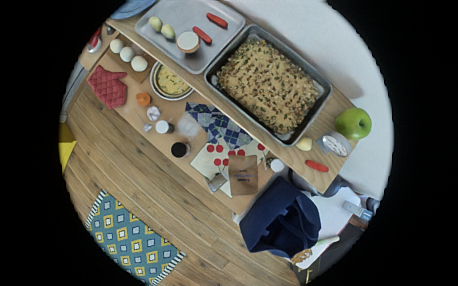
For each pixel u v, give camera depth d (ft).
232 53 1.081
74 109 5.220
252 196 2.191
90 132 5.185
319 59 0.997
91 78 2.224
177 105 2.241
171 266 4.967
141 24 1.071
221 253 5.026
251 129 1.076
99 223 5.034
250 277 4.985
